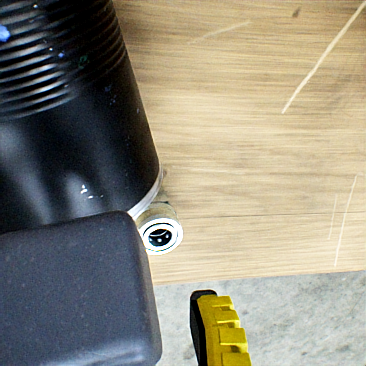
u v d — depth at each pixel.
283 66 0.298
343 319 1.798
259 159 0.336
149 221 0.284
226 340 0.181
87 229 0.069
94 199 0.202
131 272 0.066
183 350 1.663
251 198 0.356
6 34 0.155
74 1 0.166
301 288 1.632
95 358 0.061
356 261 0.432
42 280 0.065
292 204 0.371
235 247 0.383
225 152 0.325
